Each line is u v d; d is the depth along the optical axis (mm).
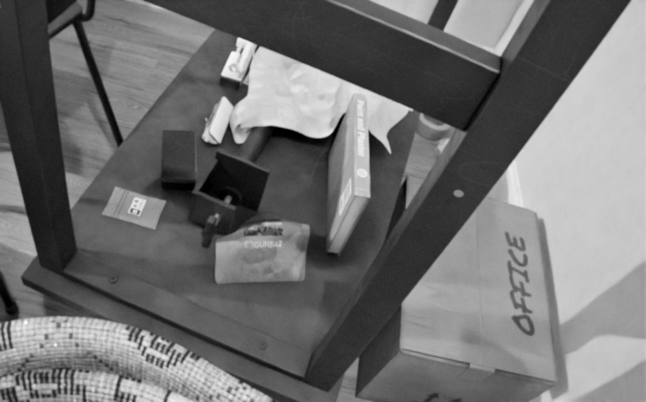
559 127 1263
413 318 985
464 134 416
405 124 1210
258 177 916
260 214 954
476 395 1041
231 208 855
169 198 946
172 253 885
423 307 1004
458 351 965
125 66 1547
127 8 1706
